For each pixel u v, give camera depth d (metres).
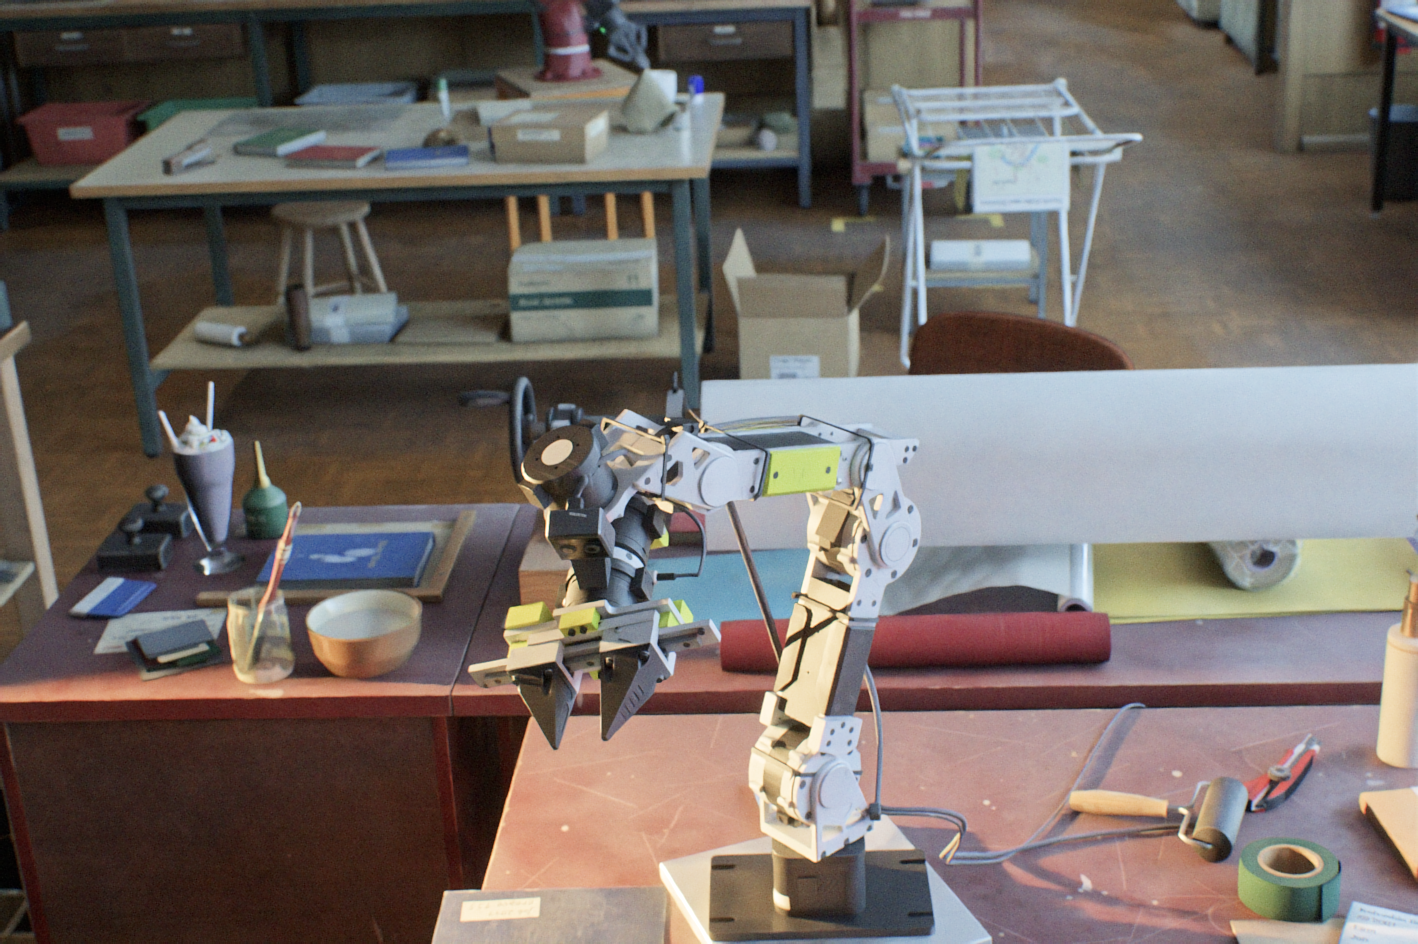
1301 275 6.242
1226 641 2.271
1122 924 1.801
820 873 1.769
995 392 2.315
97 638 2.409
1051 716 2.165
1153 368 5.476
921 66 7.738
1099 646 2.204
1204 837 1.880
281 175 4.838
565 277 5.177
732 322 6.043
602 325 5.224
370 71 7.858
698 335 5.236
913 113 5.064
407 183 4.787
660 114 5.065
